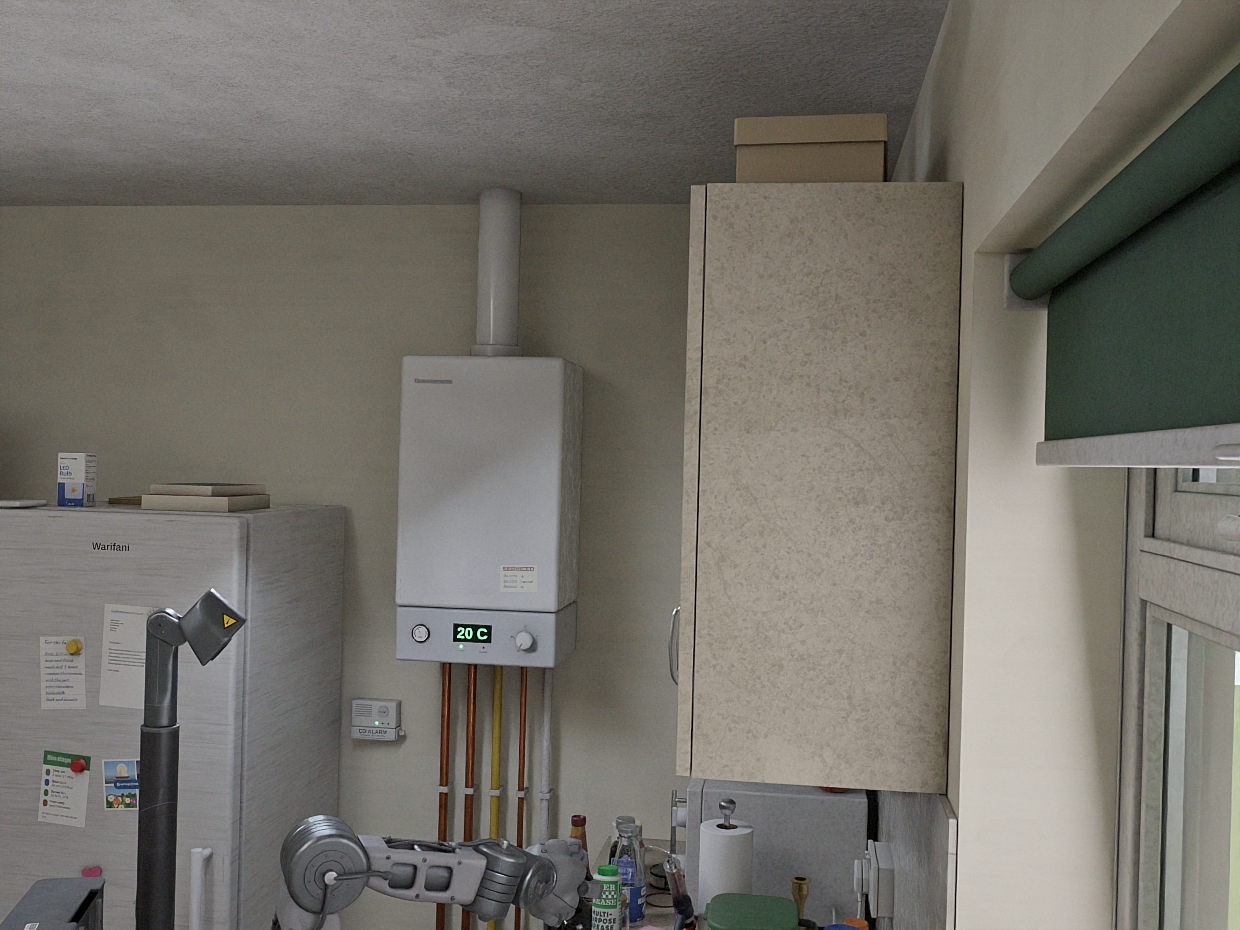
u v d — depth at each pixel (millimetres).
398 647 2810
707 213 1486
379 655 3104
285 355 3141
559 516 2759
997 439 1340
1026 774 1335
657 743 3002
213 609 1735
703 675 1486
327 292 3125
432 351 3085
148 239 3196
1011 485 1338
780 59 1907
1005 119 1155
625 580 3014
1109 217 908
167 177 2855
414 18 1770
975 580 1343
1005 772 1338
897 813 2000
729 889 2270
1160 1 653
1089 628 1326
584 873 1769
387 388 3102
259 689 2614
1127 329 979
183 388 3181
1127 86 753
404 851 1508
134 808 2524
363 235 3112
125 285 3205
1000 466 1339
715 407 1485
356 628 3113
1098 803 1324
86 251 3221
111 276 3211
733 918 2056
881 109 2160
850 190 1462
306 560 2847
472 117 2280
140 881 1730
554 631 2760
